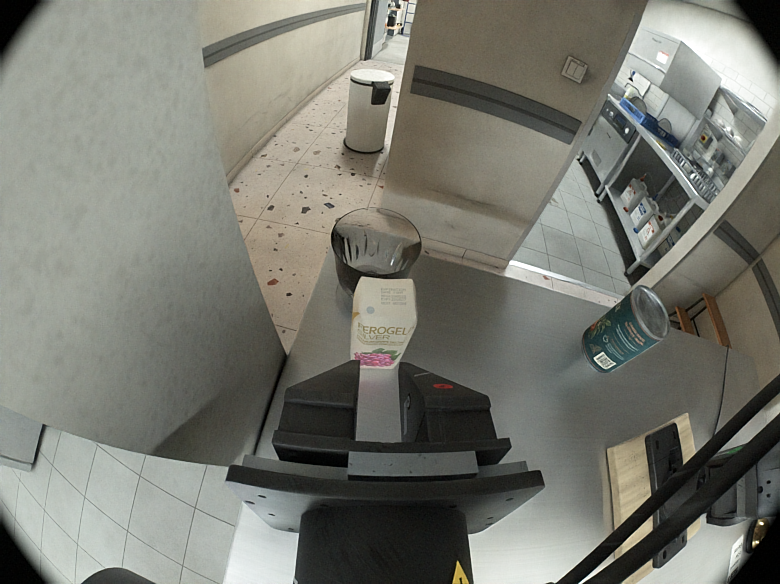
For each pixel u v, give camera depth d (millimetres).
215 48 1119
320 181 1924
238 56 1348
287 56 1892
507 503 83
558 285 1705
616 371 312
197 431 134
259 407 236
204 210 112
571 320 347
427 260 367
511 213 1391
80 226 51
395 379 281
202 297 126
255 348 207
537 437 261
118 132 54
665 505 180
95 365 62
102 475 756
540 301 357
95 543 541
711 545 142
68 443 762
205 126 93
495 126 1059
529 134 1044
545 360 311
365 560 60
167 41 54
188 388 123
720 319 1189
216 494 881
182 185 92
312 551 67
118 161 58
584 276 1790
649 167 1960
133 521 694
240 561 163
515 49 782
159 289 93
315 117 2451
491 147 1140
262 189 1823
